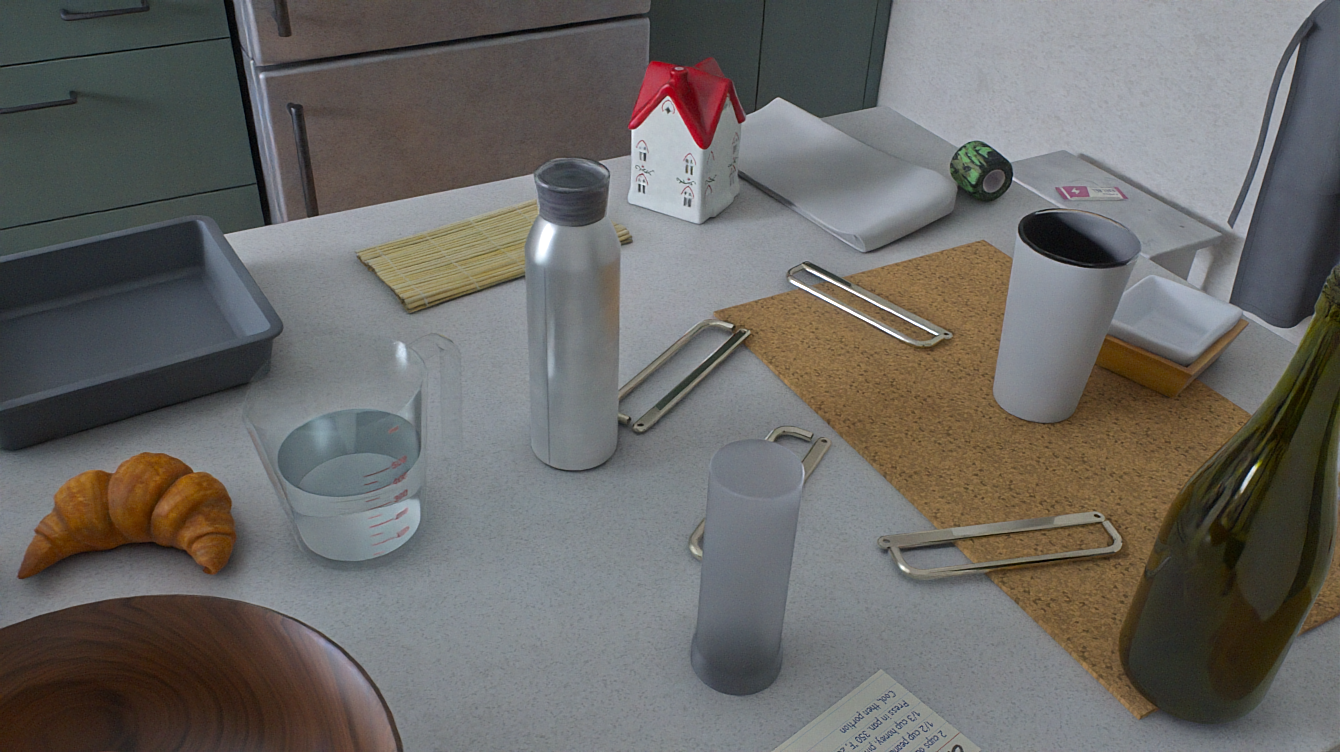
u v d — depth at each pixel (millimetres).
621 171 1279
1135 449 903
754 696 699
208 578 761
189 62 2090
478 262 1088
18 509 807
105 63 2024
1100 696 709
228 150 2209
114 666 612
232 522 775
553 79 2317
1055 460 888
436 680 700
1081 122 2387
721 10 2576
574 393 818
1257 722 698
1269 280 1992
